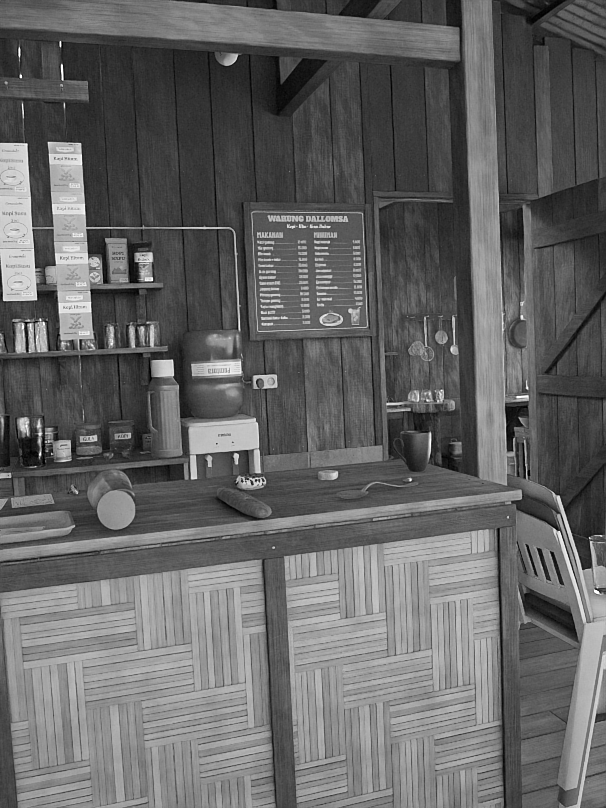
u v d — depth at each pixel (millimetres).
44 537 1505
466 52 1962
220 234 3627
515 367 7115
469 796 1773
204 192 3593
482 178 1994
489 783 1788
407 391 6788
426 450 2081
